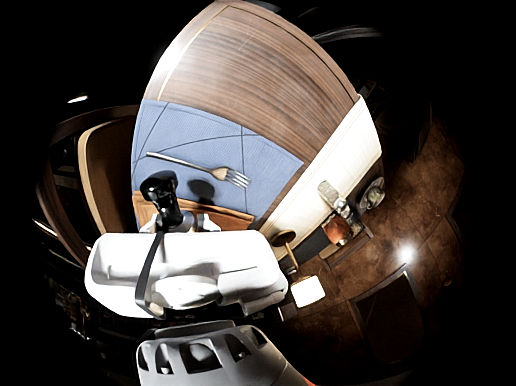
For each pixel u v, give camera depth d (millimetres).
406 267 457
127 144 182
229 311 1806
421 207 411
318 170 260
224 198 249
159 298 65
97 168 90
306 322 1097
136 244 81
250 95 125
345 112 159
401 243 552
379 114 633
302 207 345
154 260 80
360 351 458
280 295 109
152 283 65
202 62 68
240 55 72
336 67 83
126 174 231
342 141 212
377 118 671
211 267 102
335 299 935
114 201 182
